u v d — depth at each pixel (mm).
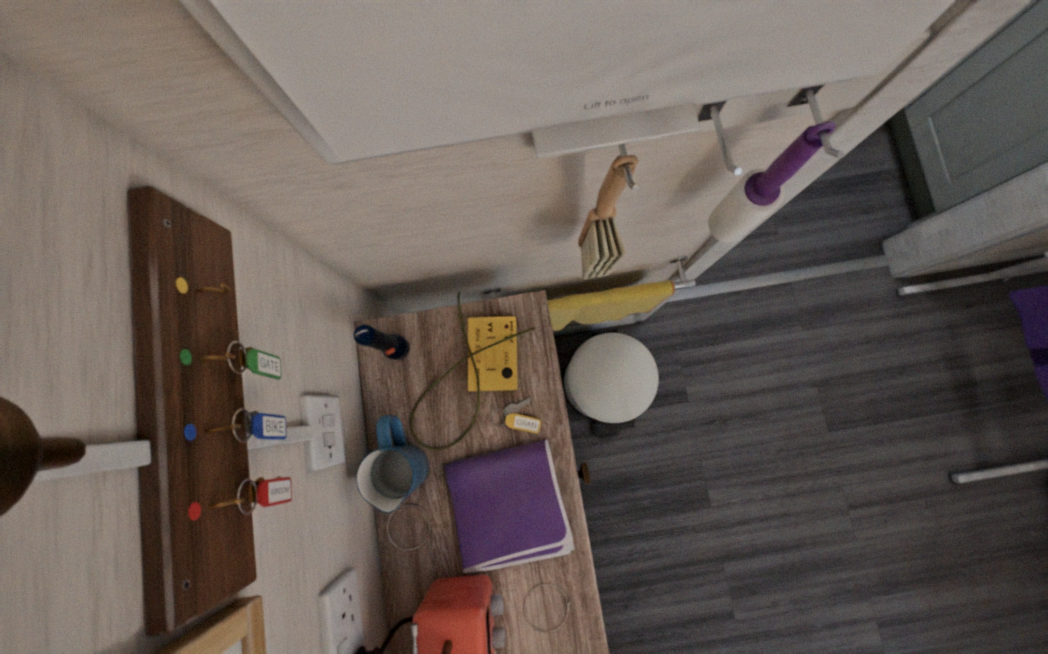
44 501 259
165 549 311
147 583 308
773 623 1581
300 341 575
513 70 215
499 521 697
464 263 794
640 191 623
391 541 703
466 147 454
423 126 244
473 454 722
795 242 1771
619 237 546
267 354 431
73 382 286
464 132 255
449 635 562
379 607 676
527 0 179
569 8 186
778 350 1713
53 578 257
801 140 425
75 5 256
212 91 332
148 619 305
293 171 445
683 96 256
